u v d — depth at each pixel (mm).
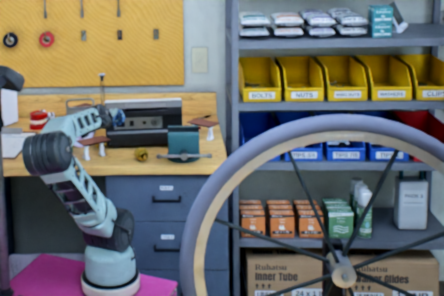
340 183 3270
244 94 2868
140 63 3187
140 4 3133
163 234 2679
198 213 1370
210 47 3172
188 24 3155
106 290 2248
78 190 2067
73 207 2161
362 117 1325
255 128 3182
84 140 2696
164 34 3155
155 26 3150
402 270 2991
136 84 3208
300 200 3097
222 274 2700
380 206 3282
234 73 2827
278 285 3032
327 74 2877
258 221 2976
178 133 2531
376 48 3138
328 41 2786
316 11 2956
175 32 3151
